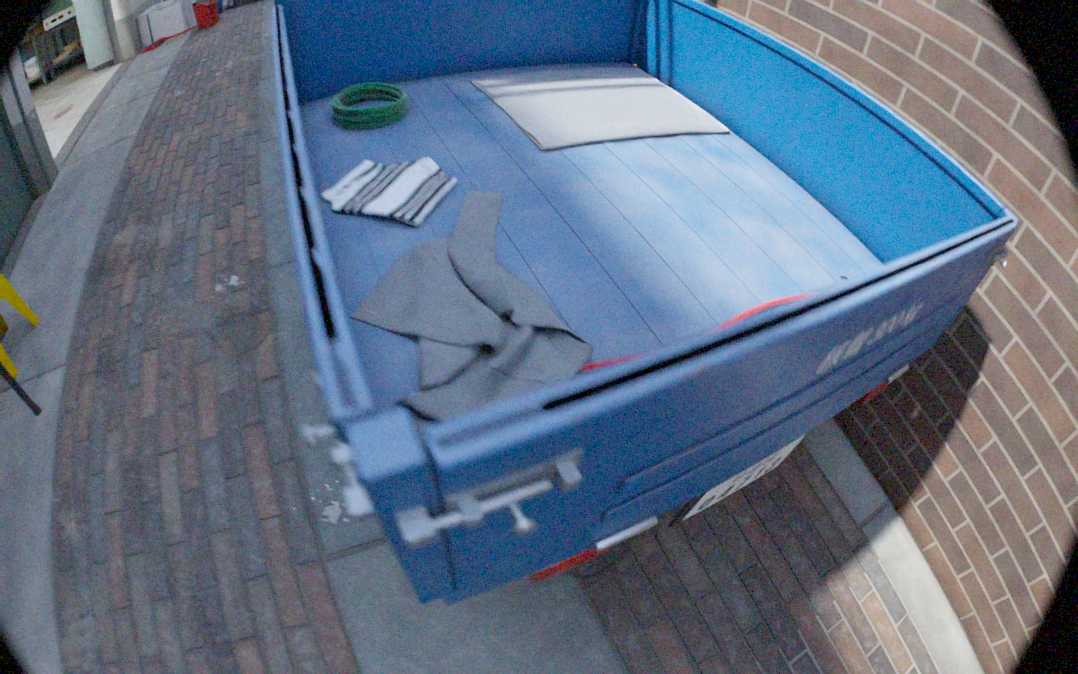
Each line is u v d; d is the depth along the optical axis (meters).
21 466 0.912
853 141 0.769
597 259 0.714
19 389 0.934
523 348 0.584
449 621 0.870
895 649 0.801
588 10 1.121
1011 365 0.667
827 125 0.811
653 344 0.624
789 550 0.975
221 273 1.402
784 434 0.527
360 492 0.268
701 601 0.909
